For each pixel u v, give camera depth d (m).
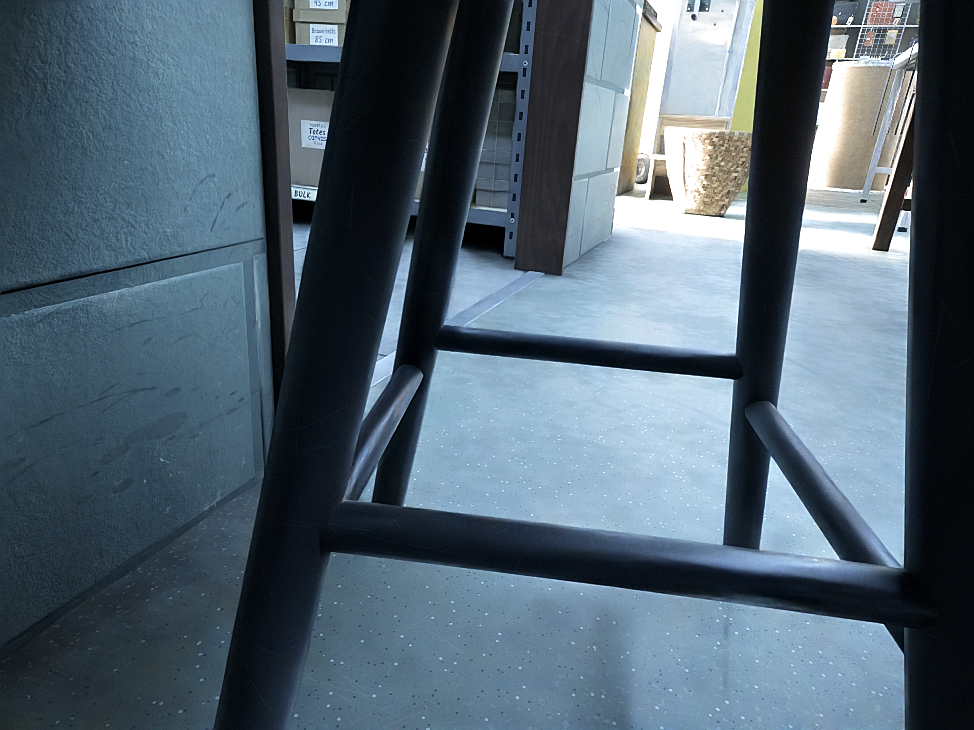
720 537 0.606
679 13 3.684
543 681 0.436
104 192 0.428
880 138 4.116
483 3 0.359
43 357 0.412
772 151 0.382
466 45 0.370
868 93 4.889
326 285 0.223
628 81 2.028
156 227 0.470
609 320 1.268
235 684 0.257
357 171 0.214
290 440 0.235
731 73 3.682
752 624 0.502
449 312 1.244
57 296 0.414
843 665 0.471
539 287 1.487
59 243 0.406
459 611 0.491
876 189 5.120
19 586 0.427
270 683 0.255
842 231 2.799
